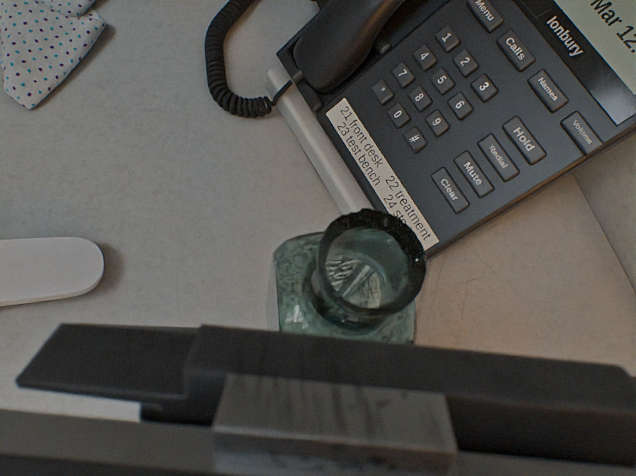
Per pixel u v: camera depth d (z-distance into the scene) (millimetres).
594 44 241
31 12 315
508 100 261
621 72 236
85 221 293
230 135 330
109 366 51
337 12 285
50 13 322
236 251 301
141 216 300
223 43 357
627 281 335
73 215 294
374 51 307
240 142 329
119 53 340
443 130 273
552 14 250
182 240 298
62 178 301
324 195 324
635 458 50
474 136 269
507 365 50
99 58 336
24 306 271
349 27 282
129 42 345
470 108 266
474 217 269
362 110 299
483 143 263
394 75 286
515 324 311
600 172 339
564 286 327
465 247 326
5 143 304
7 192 293
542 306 319
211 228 304
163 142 320
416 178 284
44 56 312
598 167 339
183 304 284
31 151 304
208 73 333
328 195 325
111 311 277
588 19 242
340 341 51
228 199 313
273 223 311
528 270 327
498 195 263
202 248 298
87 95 324
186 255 295
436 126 274
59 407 255
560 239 340
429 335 300
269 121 339
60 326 56
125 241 293
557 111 250
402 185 288
